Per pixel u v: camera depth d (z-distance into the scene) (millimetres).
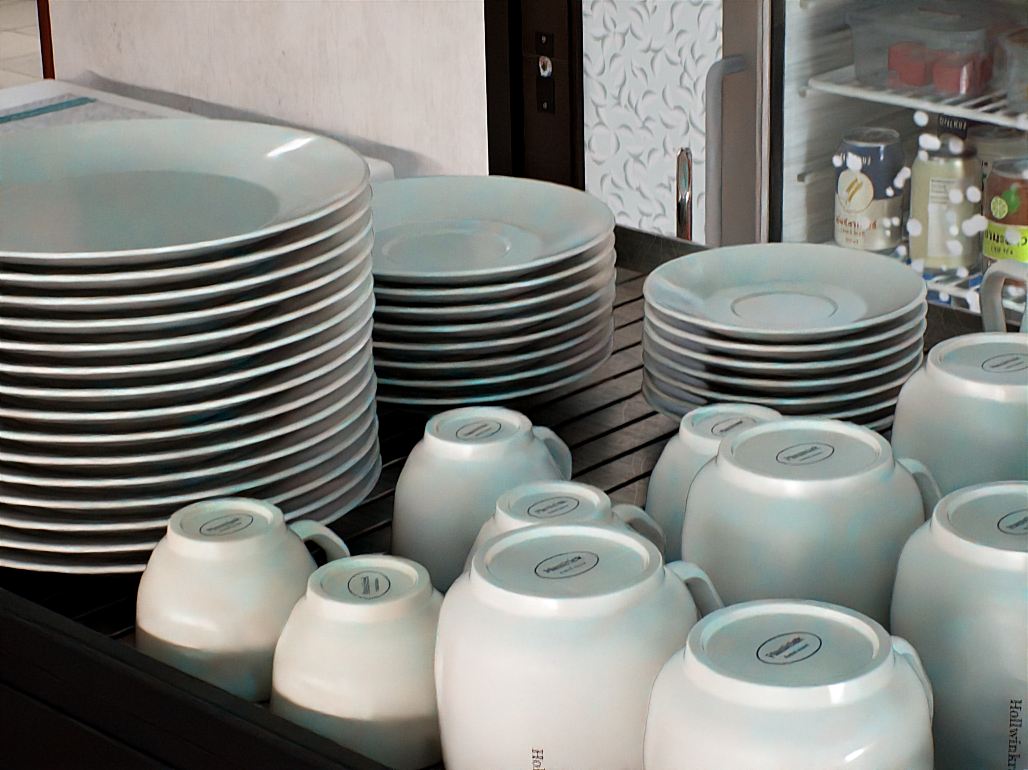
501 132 3488
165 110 3821
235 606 900
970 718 818
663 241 1329
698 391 1090
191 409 948
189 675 880
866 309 1118
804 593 863
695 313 1112
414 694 853
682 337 1093
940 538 826
